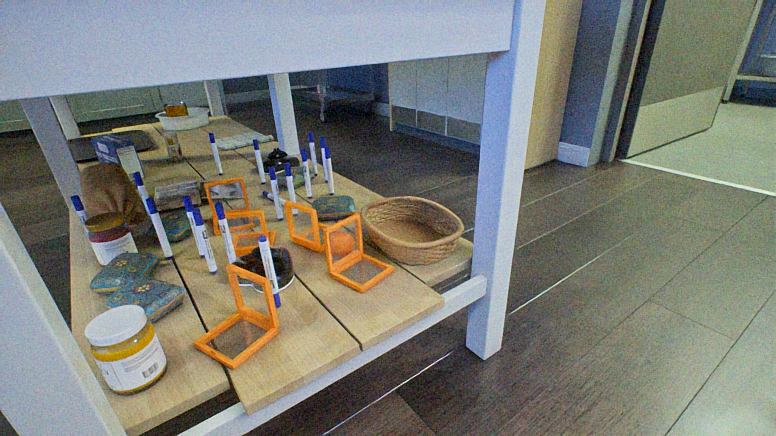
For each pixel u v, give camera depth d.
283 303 0.692
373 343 0.617
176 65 0.340
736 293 1.052
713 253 1.229
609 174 1.866
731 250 1.241
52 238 1.459
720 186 1.697
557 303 1.038
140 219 0.980
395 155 2.237
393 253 0.790
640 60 1.849
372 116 3.191
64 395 0.370
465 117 2.121
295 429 0.738
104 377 0.518
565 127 1.997
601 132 1.932
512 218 0.731
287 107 1.414
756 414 0.735
